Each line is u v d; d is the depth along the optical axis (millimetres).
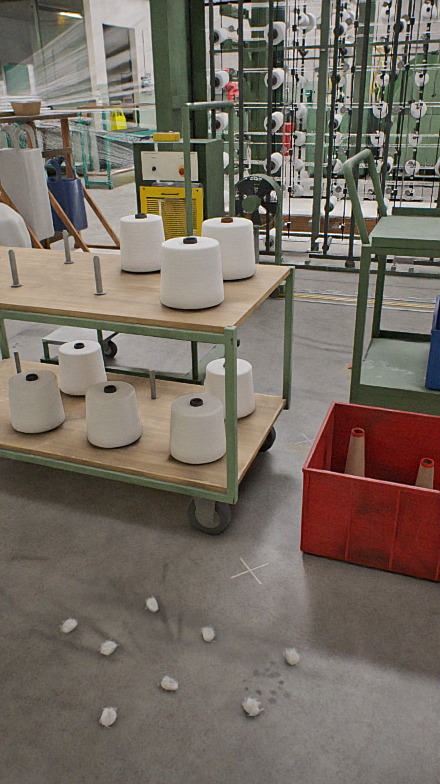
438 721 1259
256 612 1533
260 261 4544
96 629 1496
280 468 2113
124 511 1916
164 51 4048
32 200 4269
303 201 5871
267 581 1629
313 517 1658
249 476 2073
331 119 3997
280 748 1216
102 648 1432
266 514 1886
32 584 1639
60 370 2187
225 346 1482
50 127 6620
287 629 1483
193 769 1182
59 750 1223
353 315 3512
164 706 1305
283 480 2048
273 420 2006
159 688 1344
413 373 2260
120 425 1836
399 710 1284
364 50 3770
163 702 1313
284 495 1972
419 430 1870
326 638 1456
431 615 1512
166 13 3948
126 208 6944
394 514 1565
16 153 4178
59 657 1425
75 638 1473
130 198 7596
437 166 3953
